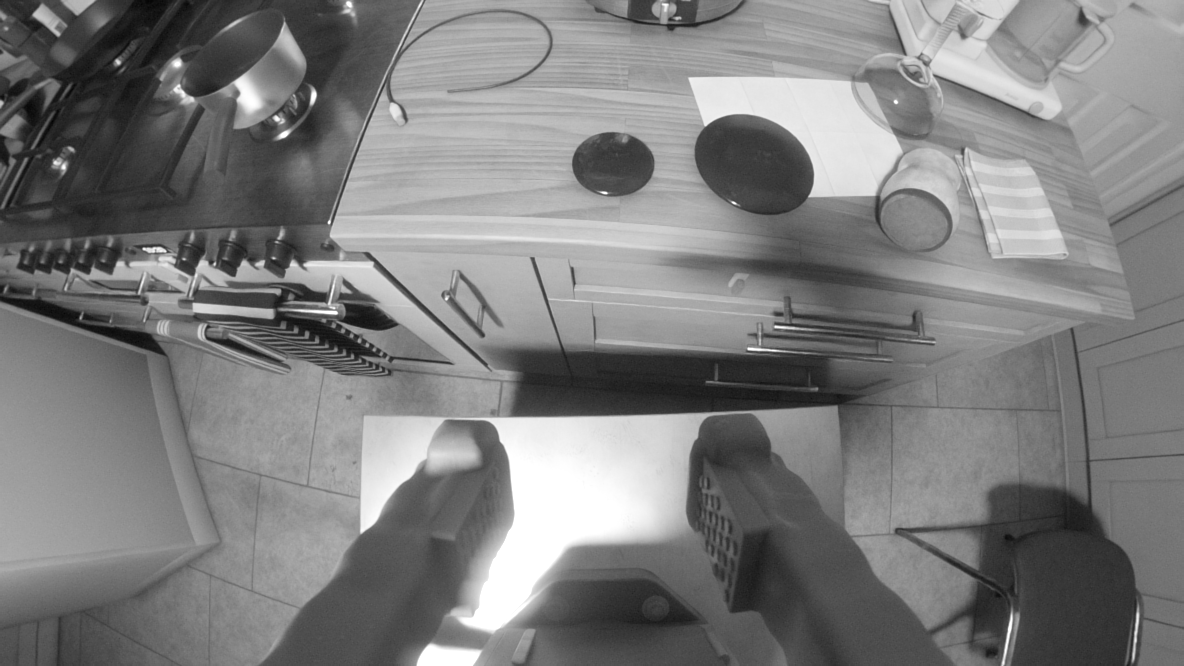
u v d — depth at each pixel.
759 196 0.394
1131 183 0.795
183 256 0.467
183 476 1.146
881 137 0.430
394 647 0.055
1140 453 0.829
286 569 1.143
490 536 0.095
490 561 0.092
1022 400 1.227
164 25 0.537
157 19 0.583
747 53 0.463
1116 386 0.946
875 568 1.117
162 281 0.616
